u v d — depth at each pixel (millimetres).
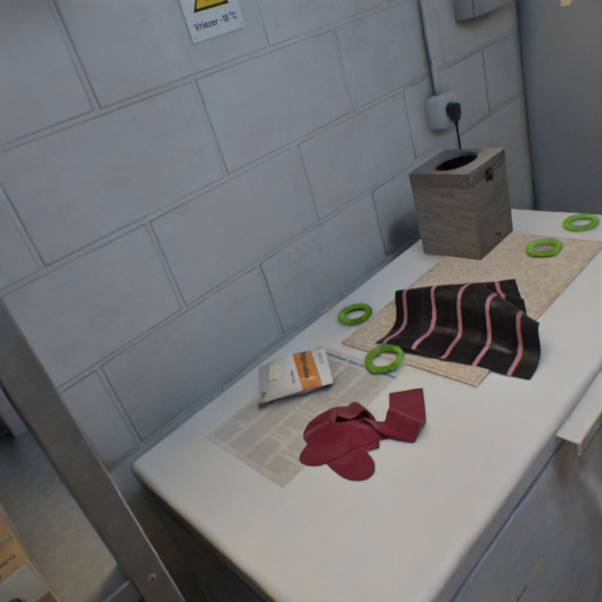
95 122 936
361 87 1345
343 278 1417
